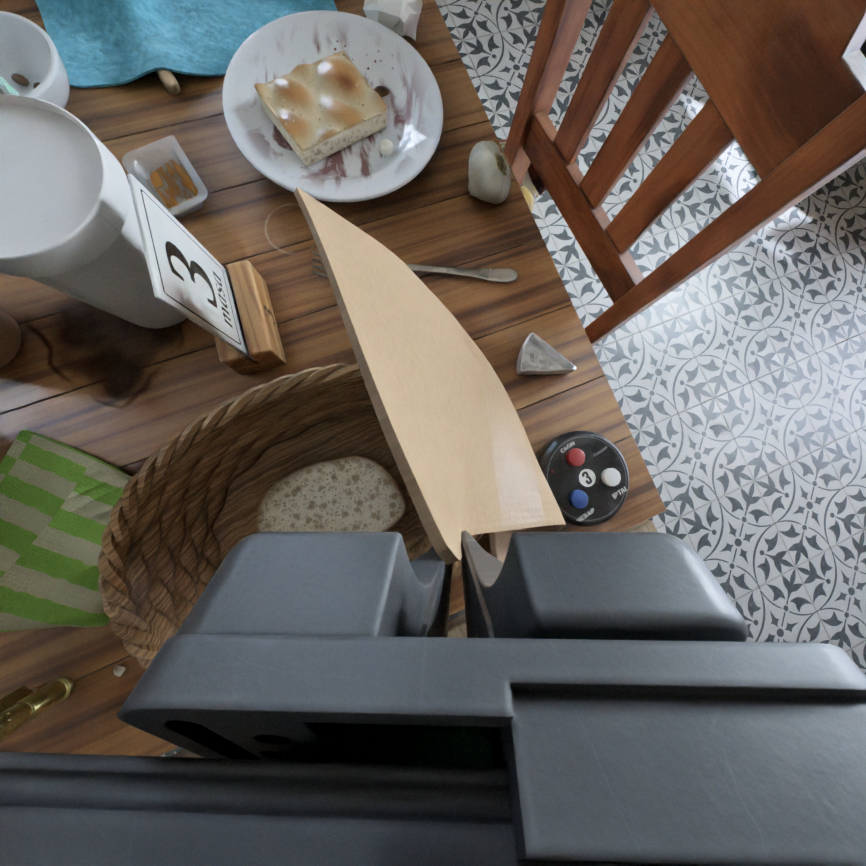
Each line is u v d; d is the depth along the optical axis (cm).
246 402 20.8
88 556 23.6
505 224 32.1
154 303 24.5
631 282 48.9
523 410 30.1
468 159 32.6
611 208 122.2
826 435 120.4
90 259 18.8
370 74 31.6
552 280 32.0
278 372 28.2
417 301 20.1
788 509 115.3
